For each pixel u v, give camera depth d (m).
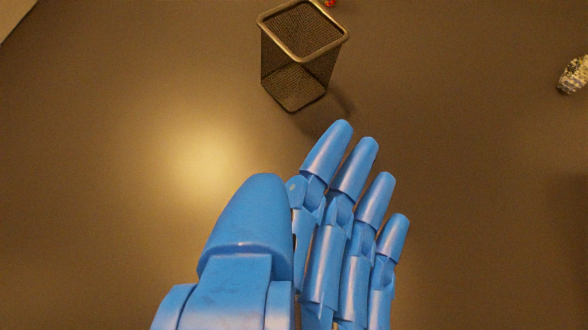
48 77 0.350
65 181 0.297
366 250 0.121
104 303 0.254
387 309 0.117
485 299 0.292
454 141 0.376
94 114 0.335
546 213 0.343
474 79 0.431
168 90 0.361
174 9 0.426
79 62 0.365
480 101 0.412
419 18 0.481
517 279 0.304
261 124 0.354
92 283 0.260
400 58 0.433
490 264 0.308
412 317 0.277
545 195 0.354
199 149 0.330
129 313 0.253
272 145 0.343
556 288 0.305
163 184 0.307
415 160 0.356
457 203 0.336
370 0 0.488
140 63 0.375
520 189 0.354
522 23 0.507
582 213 0.349
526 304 0.294
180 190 0.306
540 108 0.420
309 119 0.365
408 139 0.369
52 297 0.252
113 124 0.332
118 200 0.295
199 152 0.328
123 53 0.379
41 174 0.297
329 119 0.369
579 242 0.331
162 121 0.341
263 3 0.454
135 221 0.287
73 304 0.251
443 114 0.394
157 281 0.266
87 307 0.251
